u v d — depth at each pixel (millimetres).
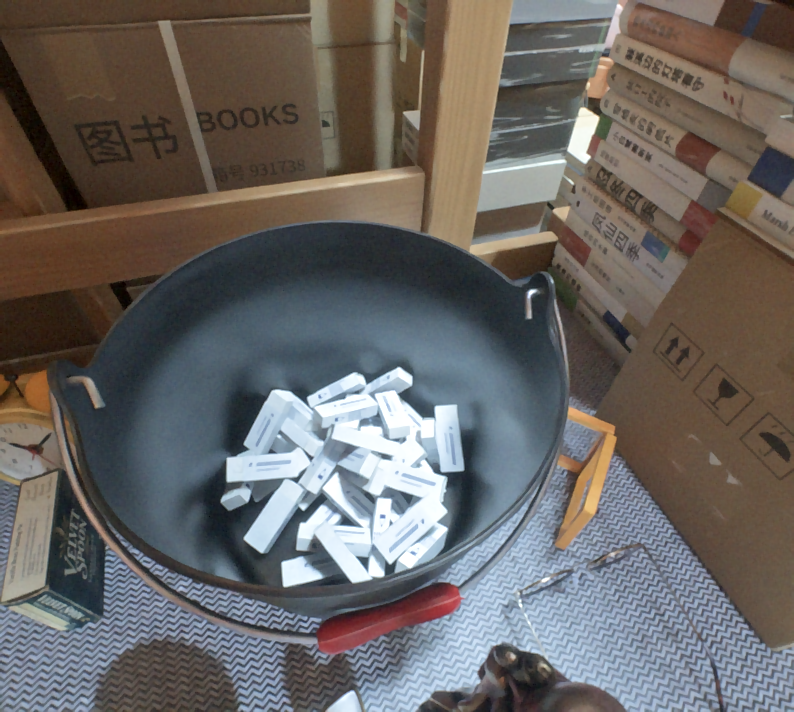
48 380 268
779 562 371
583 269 645
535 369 363
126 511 272
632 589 432
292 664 387
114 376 336
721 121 411
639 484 505
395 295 476
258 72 549
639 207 530
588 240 624
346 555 389
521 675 176
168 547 274
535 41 591
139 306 361
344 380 529
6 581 345
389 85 871
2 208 520
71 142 542
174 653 390
